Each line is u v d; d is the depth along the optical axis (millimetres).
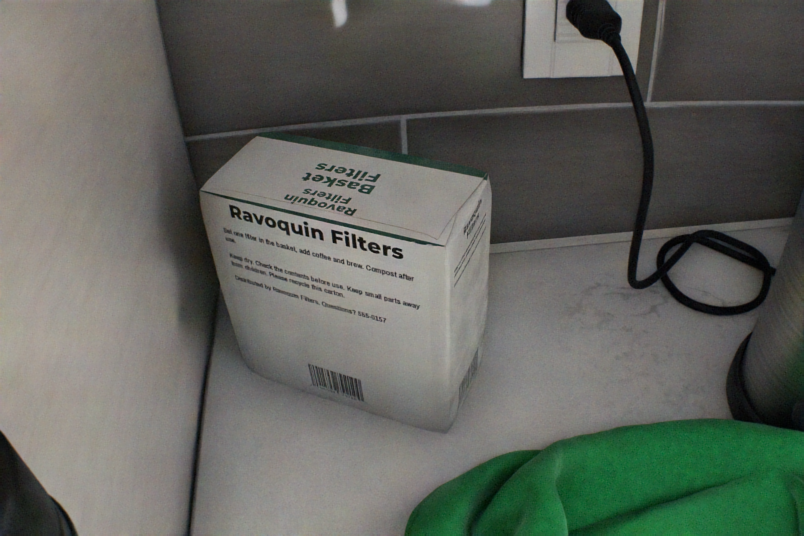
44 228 205
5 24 176
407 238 281
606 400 370
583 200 454
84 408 222
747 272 445
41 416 187
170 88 370
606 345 401
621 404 367
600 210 461
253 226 312
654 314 419
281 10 352
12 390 172
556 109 409
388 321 314
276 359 371
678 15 374
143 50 321
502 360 396
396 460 346
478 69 387
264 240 314
